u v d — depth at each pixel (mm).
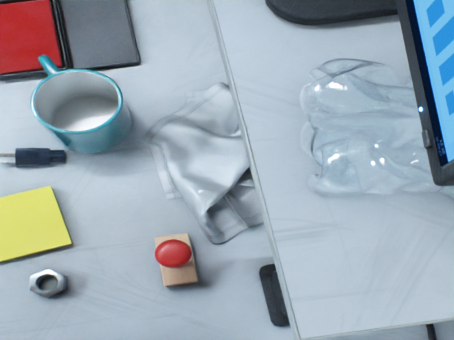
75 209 921
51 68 884
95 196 926
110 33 989
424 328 884
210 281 897
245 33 603
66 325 881
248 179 924
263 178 568
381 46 601
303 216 559
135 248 908
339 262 549
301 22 599
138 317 884
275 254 551
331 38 603
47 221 908
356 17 599
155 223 917
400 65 596
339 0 598
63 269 900
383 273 547
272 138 577
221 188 904
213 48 987
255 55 598
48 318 883
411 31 475
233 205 908
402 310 540
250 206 923
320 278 546
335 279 546
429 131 460
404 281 546
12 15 983
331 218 559
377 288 544
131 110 960
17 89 967
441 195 565
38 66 962
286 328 882
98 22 993
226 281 897
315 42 602
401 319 538
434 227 558
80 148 915
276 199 563
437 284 546
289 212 560
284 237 554
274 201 562
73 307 887
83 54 980
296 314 538
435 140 450
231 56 597
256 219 916
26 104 961
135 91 968
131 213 921
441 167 446
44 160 925
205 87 971
